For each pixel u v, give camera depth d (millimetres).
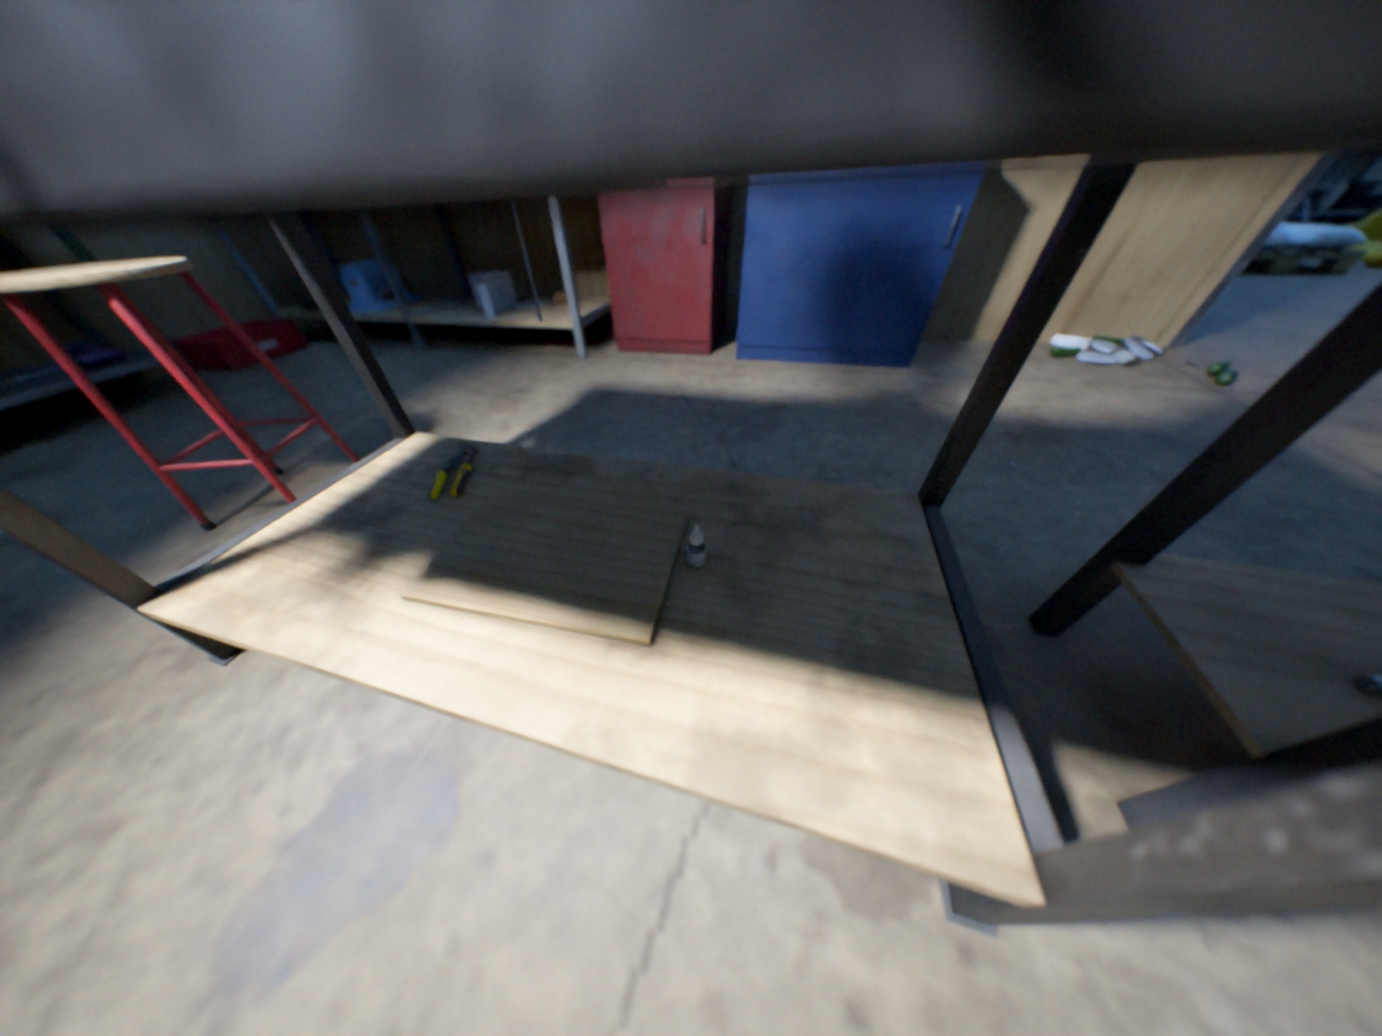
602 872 525
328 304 868
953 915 477
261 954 480
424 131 81
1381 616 527
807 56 60
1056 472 1169
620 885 514
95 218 142
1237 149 66
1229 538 937
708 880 514
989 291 1959
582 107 72
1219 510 1013
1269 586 571
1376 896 194
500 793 599
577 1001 442
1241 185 1537
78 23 86
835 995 437
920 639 558
